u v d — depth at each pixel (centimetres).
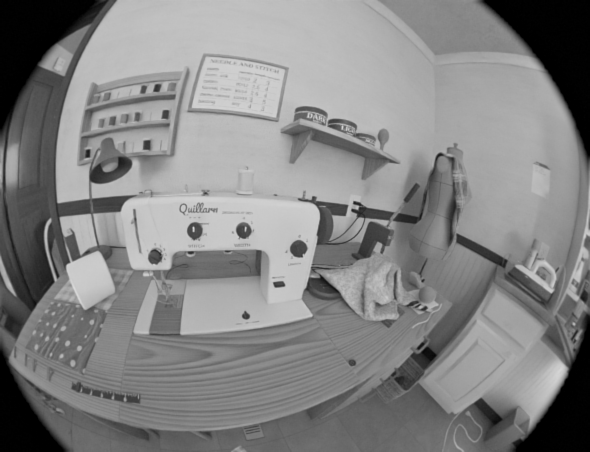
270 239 31.6
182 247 25.8
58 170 22.0
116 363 14.5
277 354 26.7
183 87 34.5
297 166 64.0
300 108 45.0
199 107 41.4
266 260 36.3
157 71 28.5
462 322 72.7
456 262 83.6
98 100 20.6
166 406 12.7
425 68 60.5
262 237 30.8
